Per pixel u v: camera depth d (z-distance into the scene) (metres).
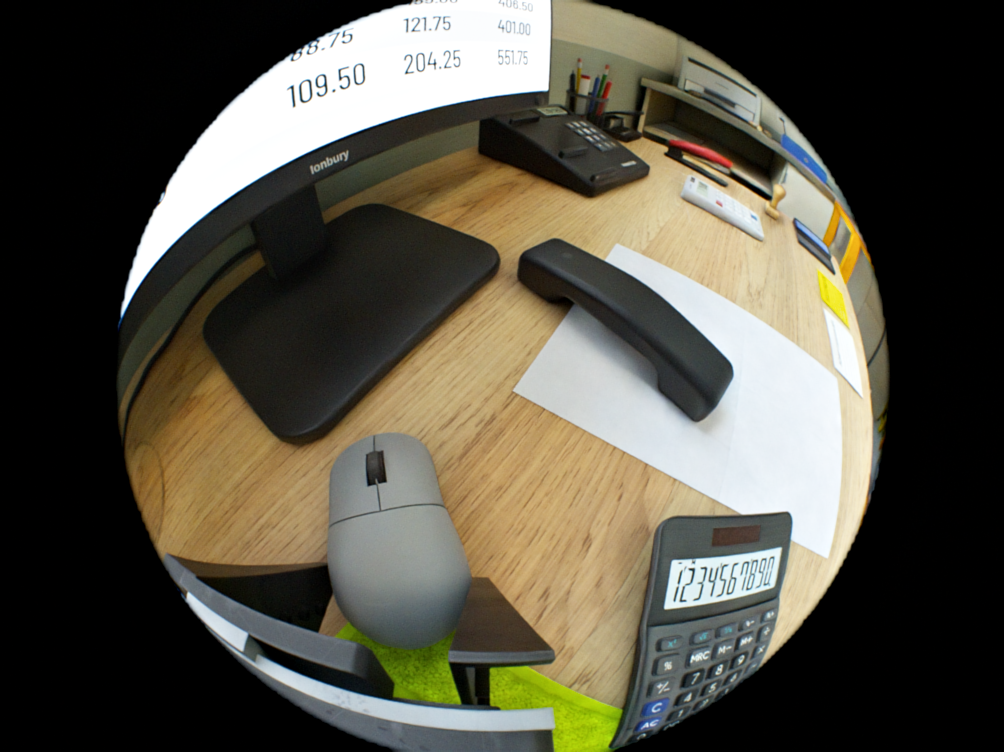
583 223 0.344
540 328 0.250
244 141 0.100
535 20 0.187
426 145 0.466
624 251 0.318
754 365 0.247
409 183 0.381
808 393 0.236
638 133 0.605
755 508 0.177
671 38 0.770
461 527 0.169
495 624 0.067
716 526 0.145
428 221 0.305
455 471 0.186
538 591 0.152
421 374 0.221
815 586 0.132
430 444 0.194
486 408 0.210
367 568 0.117
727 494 0.183
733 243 0.372
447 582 0.120
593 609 0.146
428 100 0.181
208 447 0.174
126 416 0.161
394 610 0.110
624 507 0.179
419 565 0.120
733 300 0.297
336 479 0.149
